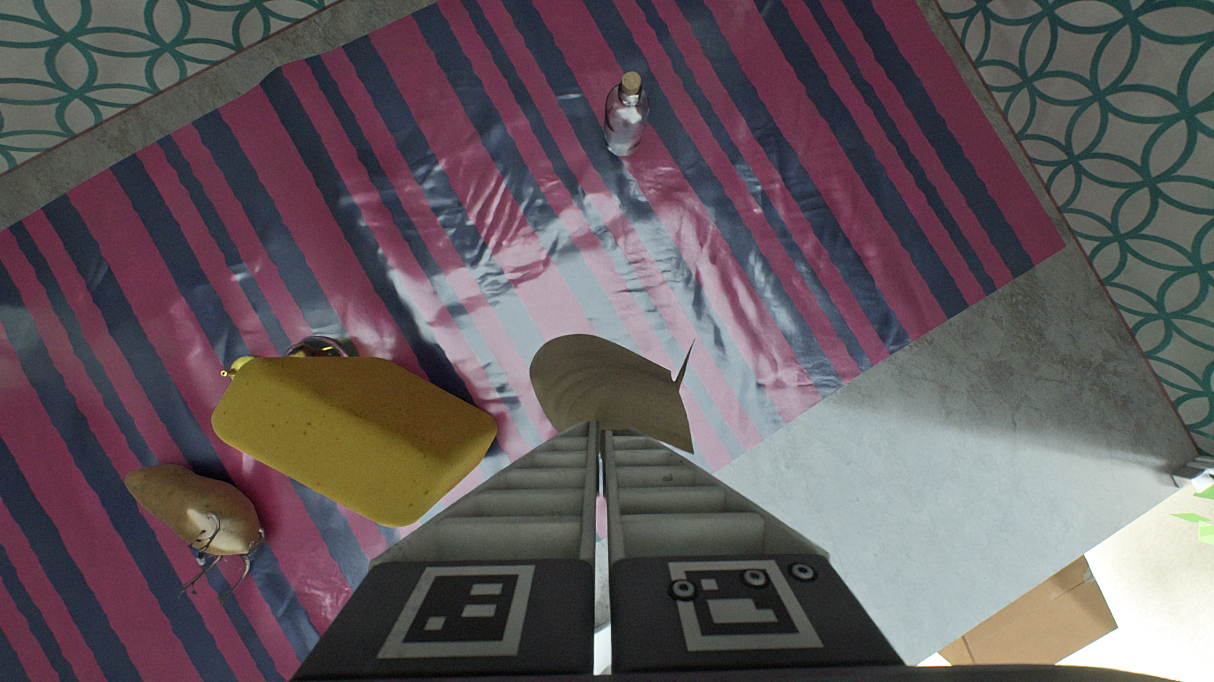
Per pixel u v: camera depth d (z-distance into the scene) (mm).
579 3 480
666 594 72
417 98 468
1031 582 481
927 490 479
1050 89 446
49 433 439
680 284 474
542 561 80
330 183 445
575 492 108
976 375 486
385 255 442
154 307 446
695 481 122
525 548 95
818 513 472
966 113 496
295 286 455
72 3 355
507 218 467
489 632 64
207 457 444
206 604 440
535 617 67
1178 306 443
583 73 476
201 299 450
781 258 480
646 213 474
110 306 446
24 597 431
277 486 447
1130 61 385
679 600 70
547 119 473
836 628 65
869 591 472
